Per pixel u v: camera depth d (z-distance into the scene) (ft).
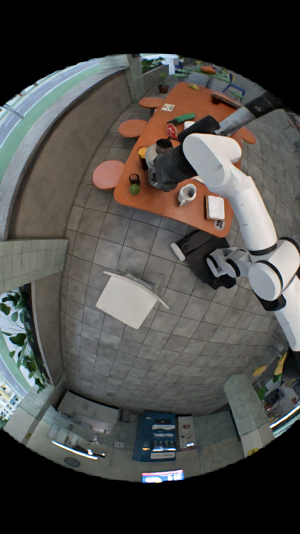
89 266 4.856
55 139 1.892
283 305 0.468
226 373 5.634
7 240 1.989
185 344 5.243
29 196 2.308
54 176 2.818
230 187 0.509
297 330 0.355
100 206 4.402
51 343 4.914
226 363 5.434
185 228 4.354
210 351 5.273
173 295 4.831
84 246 4.724
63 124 1.675
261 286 0.569
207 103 1.223
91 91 1.106
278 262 0.470
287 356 0.455
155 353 5.446
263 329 4.891
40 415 2.344
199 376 5.715
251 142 2.090
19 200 2.036
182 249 3.818
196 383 5.884
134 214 4.388
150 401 6.643
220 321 4.920
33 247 2.932
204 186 1.863
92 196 4.342
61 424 3.615
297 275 0.475
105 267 4.815
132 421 6.604
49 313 4.571
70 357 6.097
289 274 0.437
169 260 4.602
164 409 6.986
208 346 5.213
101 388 6.624
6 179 1.524
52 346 5.020
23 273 2.749
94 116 2.346
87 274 4.924
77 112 1.649
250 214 0.538
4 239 1.850
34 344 4.411
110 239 4.609
